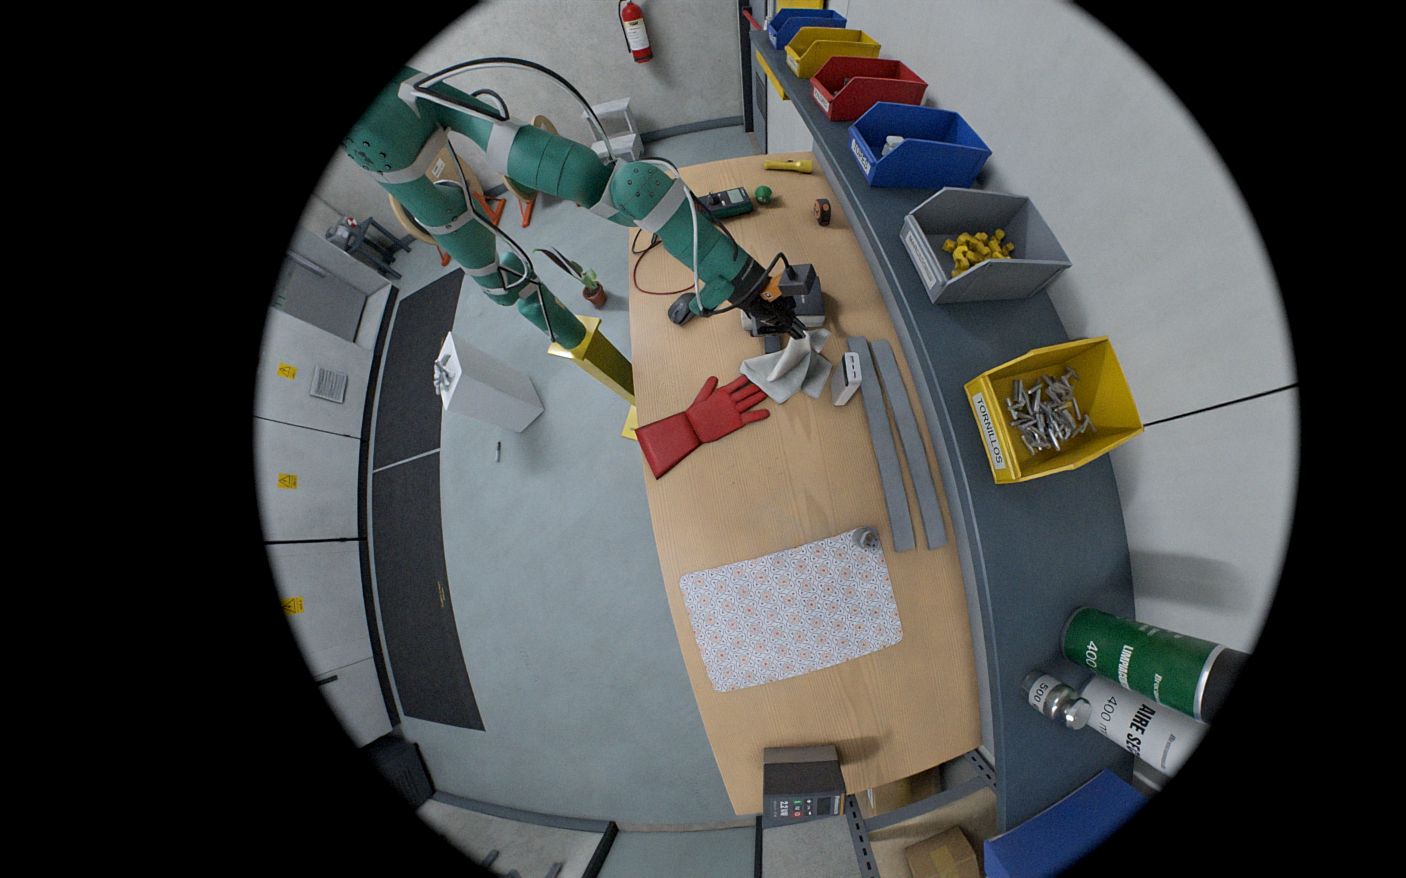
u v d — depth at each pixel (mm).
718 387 725
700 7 1193
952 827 448
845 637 614
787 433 707
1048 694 193
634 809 1135
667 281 785
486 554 1435
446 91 148
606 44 1270
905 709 576
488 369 1241
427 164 186
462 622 1331
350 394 1376
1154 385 219
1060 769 200
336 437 1241
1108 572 251
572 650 1352
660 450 680
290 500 859
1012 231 309
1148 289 201
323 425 1147
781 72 430
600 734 1247
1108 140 176
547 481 1541
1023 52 201
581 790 1141
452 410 1088
